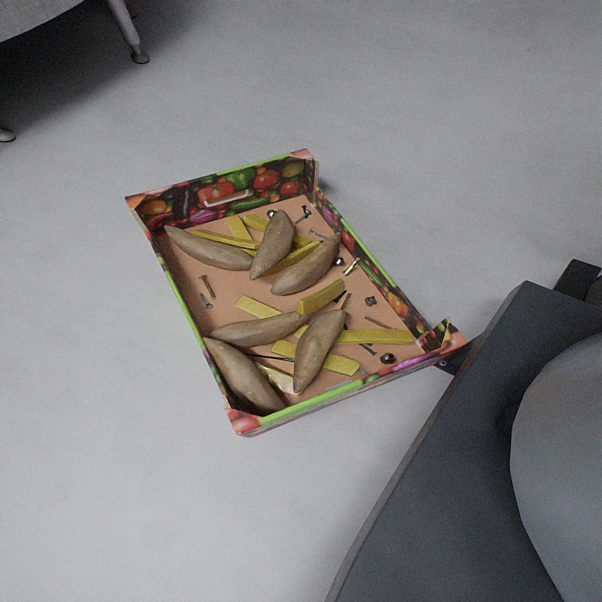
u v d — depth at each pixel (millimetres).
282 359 683
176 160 936
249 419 511
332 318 650
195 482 600
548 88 1034
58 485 602
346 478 601
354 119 1004
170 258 797
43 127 981
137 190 890
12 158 930
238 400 656
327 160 935
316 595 540
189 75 1085
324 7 1213
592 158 922
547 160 925
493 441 405
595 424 235
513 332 463
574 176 899
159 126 992
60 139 964
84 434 635
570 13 1137
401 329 718
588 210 853
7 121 983
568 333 463
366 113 1014
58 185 895
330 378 673
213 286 765
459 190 886
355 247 751
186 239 744
